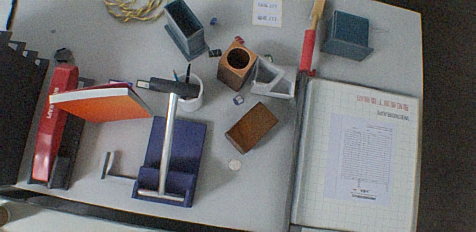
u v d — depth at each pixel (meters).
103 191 0.651
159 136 0.663
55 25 0.721
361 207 0.657
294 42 0.757
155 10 0.747
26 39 0.708
